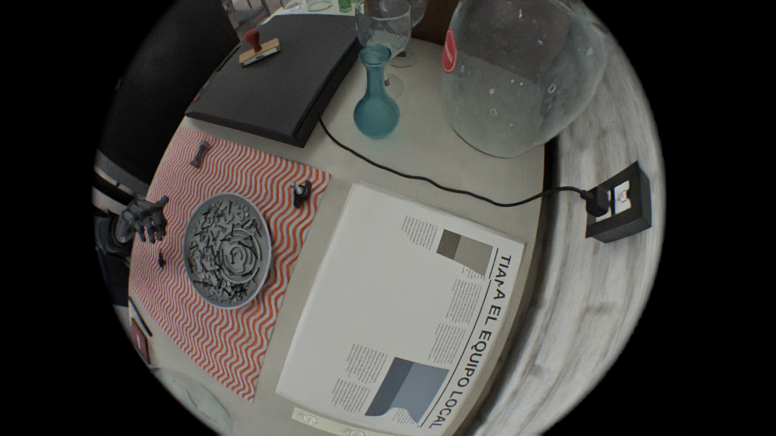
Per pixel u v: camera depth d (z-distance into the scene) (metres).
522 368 0.289
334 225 0.370
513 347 0.358
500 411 0.258
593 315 0.195
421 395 0.278
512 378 0.294
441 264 0.340
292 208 0.377
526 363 0.289
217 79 0.394
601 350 0.138
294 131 0.348
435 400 0.274
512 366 0.318
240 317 0.325
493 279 0.331
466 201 0.378
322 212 0.376
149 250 0.352
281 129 0.346
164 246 0.356
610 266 0.199
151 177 0.917
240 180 0.393
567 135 0.410
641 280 0.119
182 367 0.278
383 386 0.285
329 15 0.441
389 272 0.337
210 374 0.283
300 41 0.412
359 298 0.326
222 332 0.314
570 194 0.366
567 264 0.309
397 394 0.281
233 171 0.398
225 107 0.367
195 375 0.277
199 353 0.295
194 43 0.836
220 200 0.373
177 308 0.320
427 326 0.313
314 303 0.324
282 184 0.389
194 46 0.850
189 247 0.348
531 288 0.401
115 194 0.437
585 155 0.326
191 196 0.386
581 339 0.192
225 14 0.912
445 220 0.358
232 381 0.284
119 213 1.337
